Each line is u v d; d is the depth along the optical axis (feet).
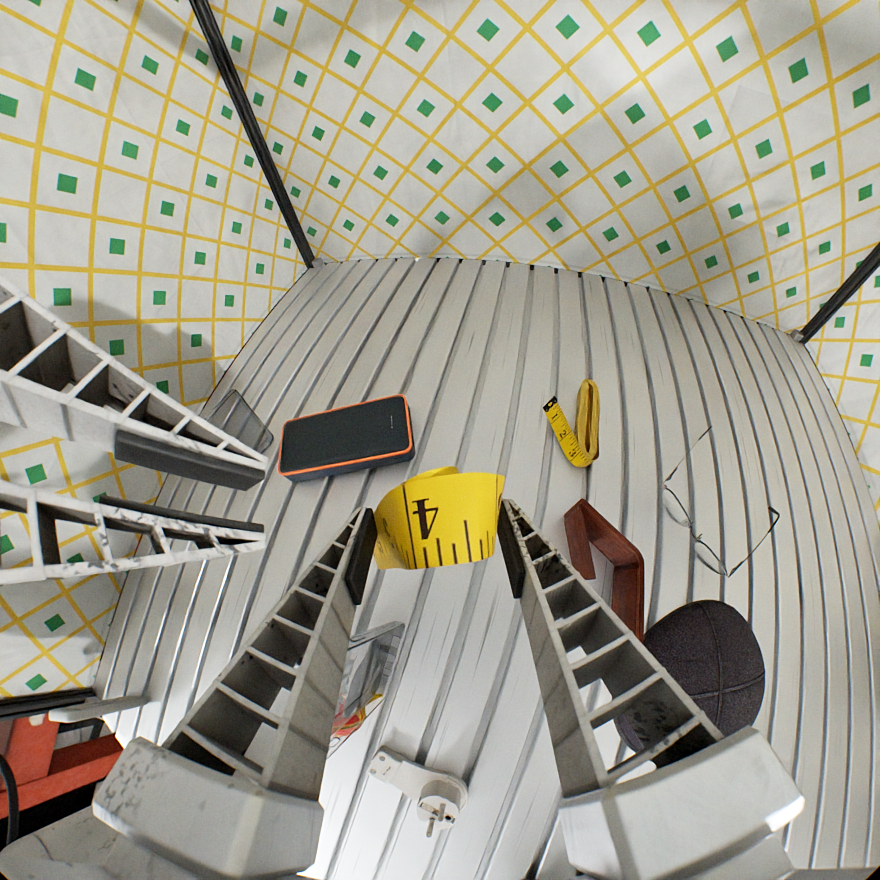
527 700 0.607
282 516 1.027
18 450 0.468
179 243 0.962
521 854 0.332
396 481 1.015
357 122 1.003
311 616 0.206
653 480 0.874
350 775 0.515
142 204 0.711
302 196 1.447
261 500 1.040
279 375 1.374
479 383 1.223
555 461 0.972
